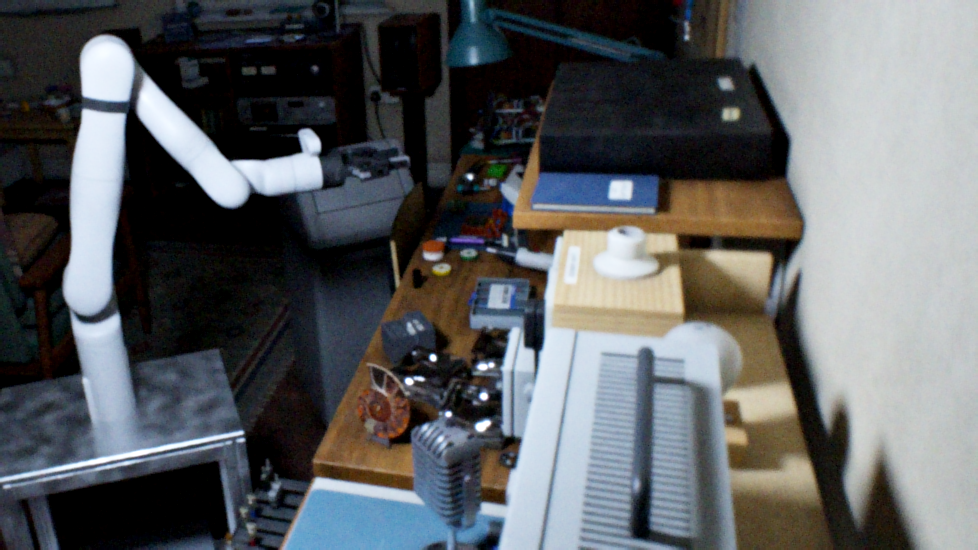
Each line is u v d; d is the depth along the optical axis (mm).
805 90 1063
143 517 2503
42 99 5108
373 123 4563
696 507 544
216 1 4791
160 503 2549
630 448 603
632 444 605
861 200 799
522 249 1951
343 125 4167
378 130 4569
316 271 2540
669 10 3672
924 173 640
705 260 1039
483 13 1939
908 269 664
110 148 1550
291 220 2674
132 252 3313
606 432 629
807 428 963
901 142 696
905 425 653
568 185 1172
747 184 1139
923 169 643
